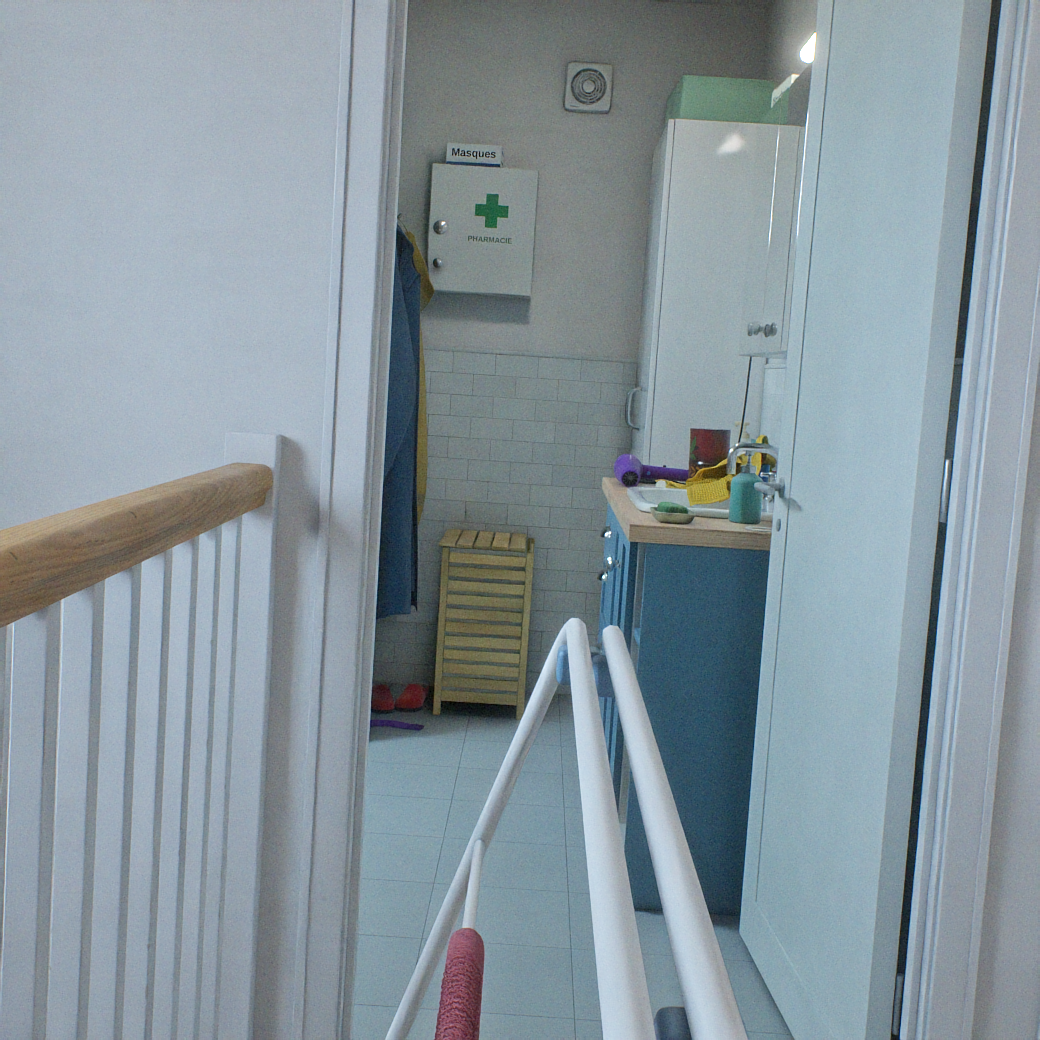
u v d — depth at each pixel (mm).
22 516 1886
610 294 4807
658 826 473
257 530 1848
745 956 2791
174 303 1853
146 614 1402
